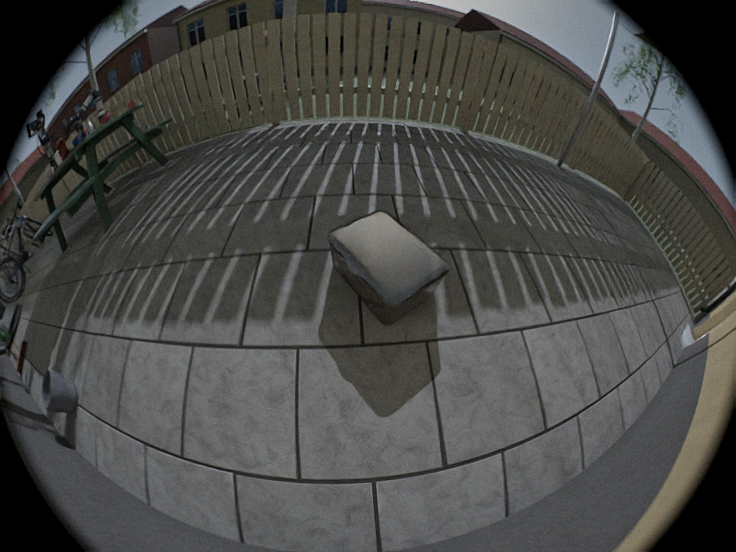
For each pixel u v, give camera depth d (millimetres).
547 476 359
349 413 482
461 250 789
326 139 1346
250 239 769
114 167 762
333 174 1041
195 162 1249
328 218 843
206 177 1075
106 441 281
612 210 1474
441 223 865
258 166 1109
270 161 1142
